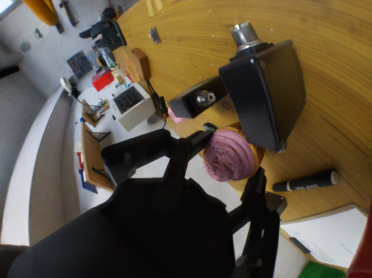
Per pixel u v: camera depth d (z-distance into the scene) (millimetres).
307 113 89
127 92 596
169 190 61
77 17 1389
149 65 351
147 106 598
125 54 481
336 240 85
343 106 51
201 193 75
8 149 639
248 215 63
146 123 771
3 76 620
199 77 207
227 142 108
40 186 439
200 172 528
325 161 89
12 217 242
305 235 170
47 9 195
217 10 90
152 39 227
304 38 51
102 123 906
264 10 59
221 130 121
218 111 232
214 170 121
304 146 111
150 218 55
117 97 602
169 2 119
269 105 55
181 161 82
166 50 224
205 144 138
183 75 245
